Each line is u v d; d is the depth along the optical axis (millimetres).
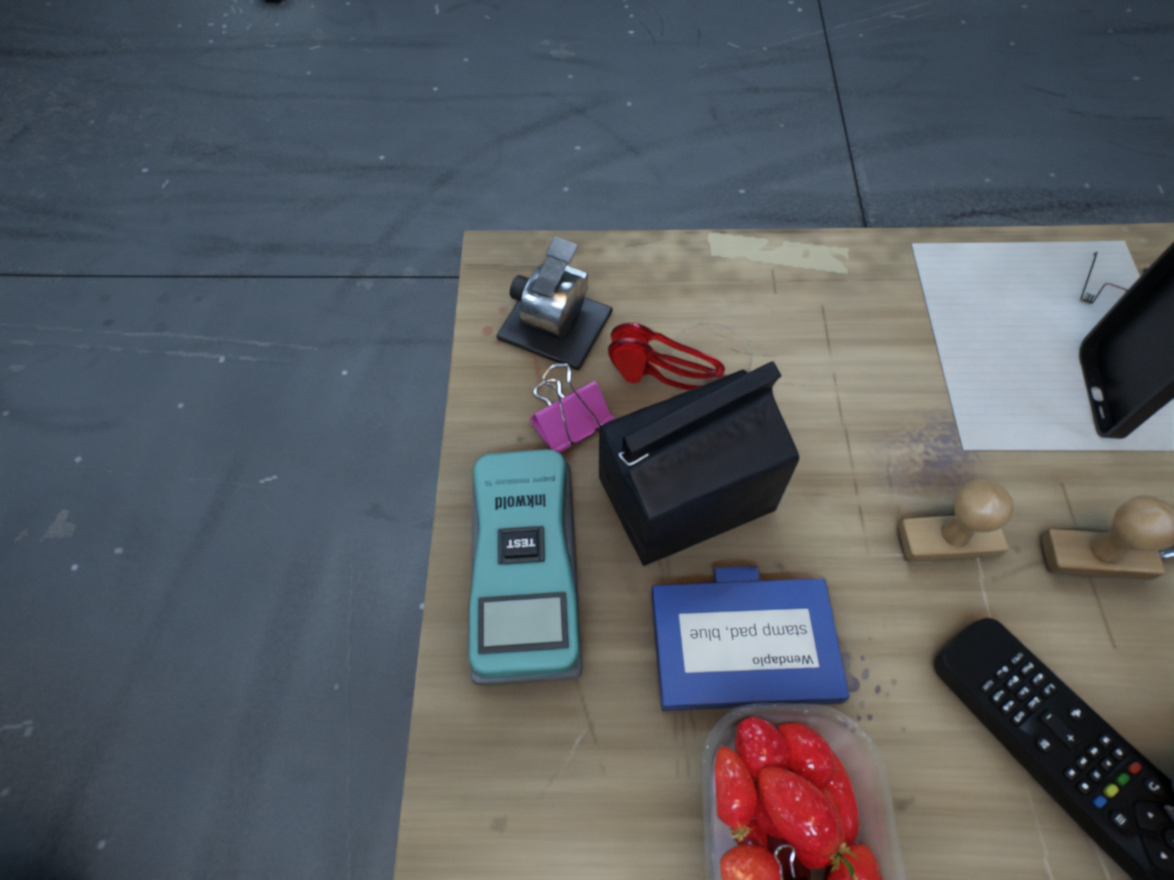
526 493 544
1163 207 1833
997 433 597
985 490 494
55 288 1764
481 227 1838
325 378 1642
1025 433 597
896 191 1874
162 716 1327
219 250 1812
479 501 542
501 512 537
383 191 1896
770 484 517
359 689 1342
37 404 1621
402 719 1318
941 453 590
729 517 539
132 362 1667
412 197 1886
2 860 1243
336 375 1646
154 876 1221
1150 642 524
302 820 1249
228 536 1477
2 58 2121
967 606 535
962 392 615
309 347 1680
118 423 1597
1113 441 593
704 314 655
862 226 1823
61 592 1432
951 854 467
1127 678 513
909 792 482
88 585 1437
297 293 1750
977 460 587
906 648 522
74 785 1282
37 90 2069
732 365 630
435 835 473
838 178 1897
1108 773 470
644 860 466
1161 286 559
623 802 480
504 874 463
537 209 1863
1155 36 2105
